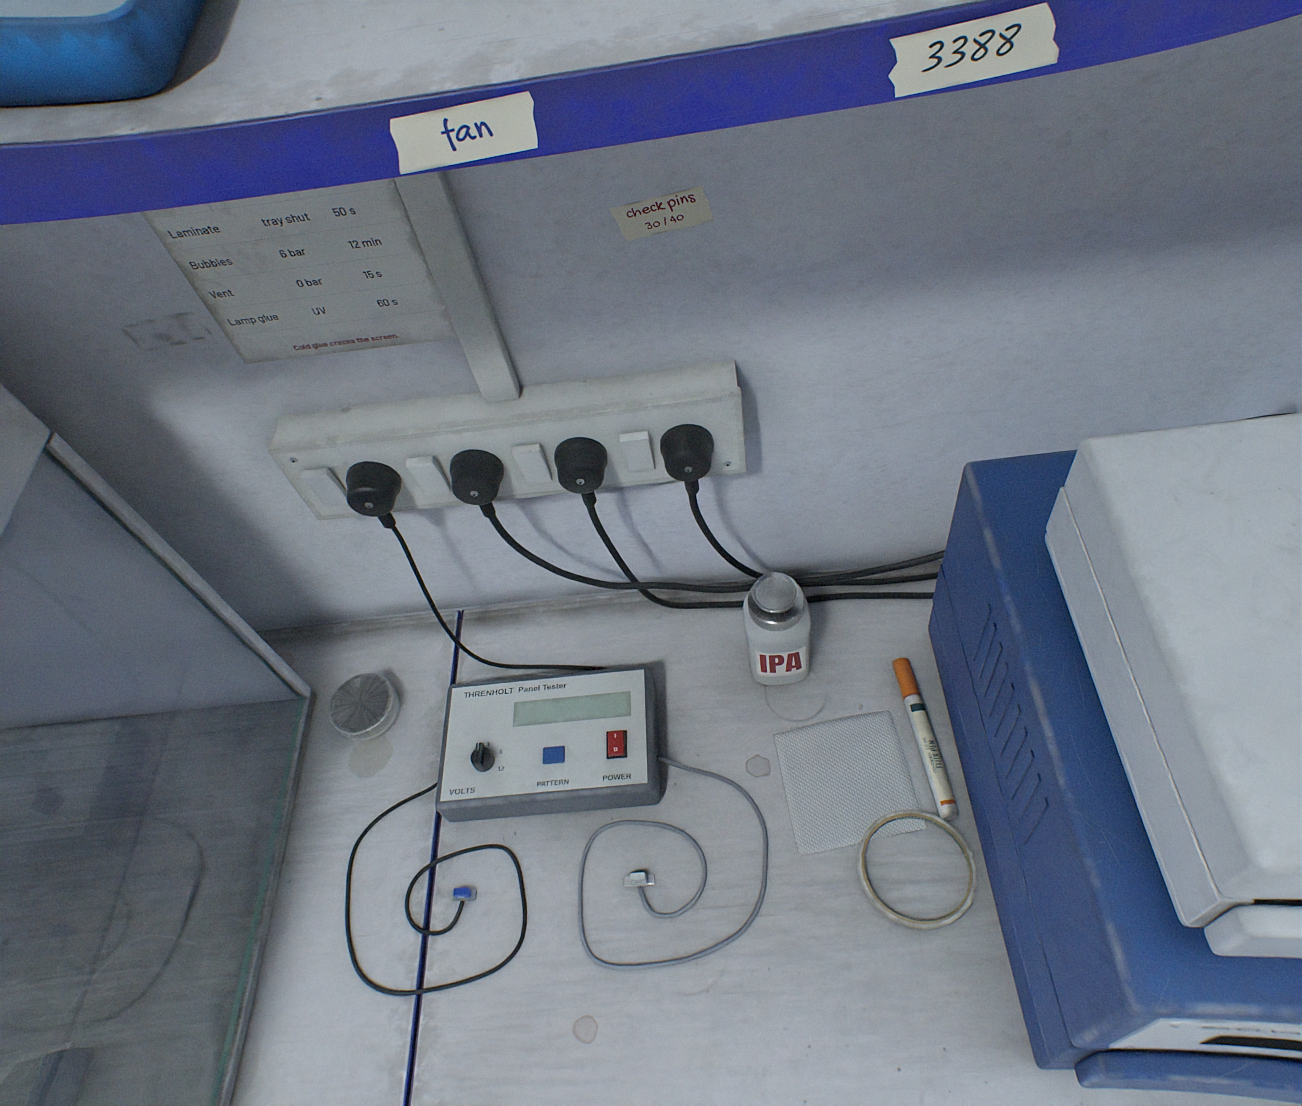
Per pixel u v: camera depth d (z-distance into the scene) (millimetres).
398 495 689
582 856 735
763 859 714
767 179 524
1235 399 685
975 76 254
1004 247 567
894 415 685
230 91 271
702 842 731
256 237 544
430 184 505
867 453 719
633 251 560
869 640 809
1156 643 429
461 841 759
